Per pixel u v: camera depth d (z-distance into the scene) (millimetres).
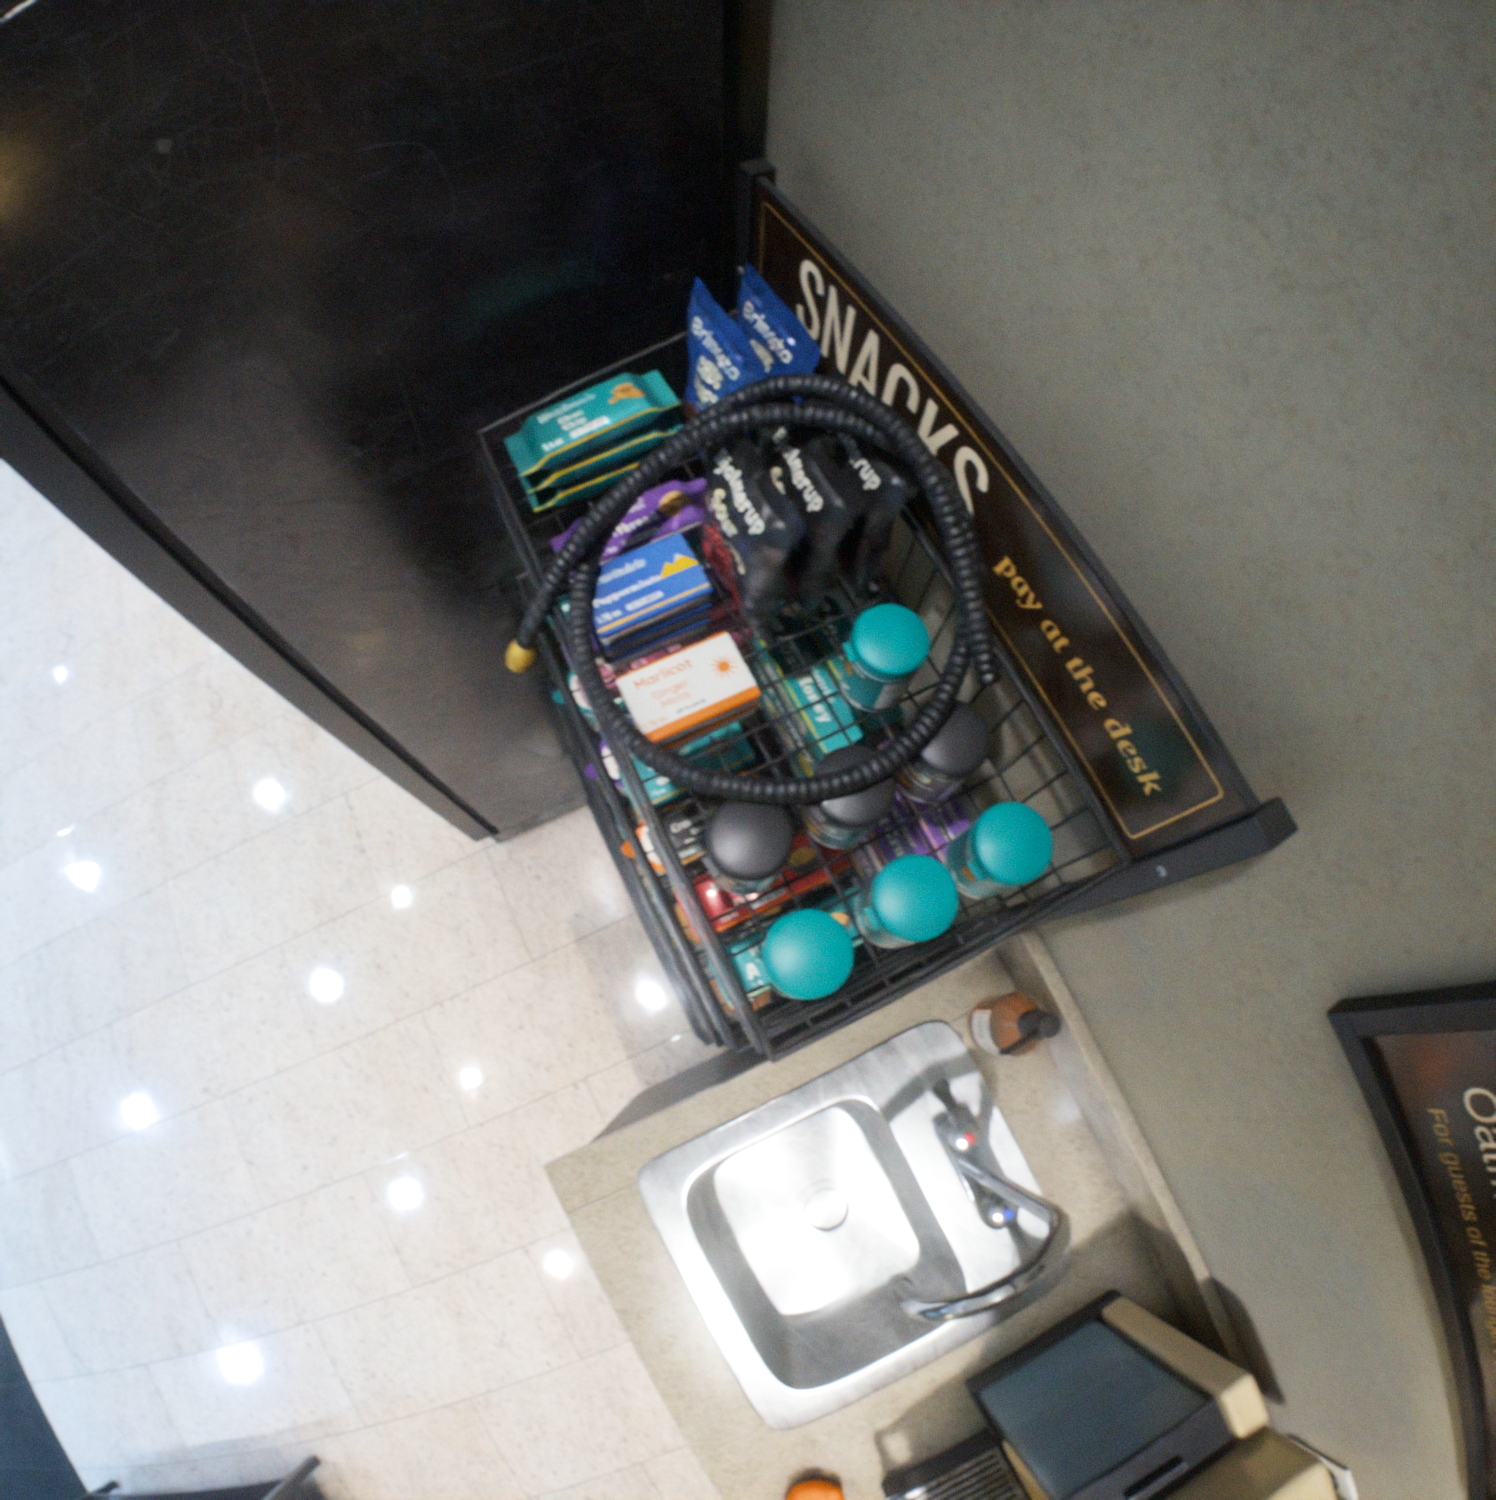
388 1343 1461
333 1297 1493
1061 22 272
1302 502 306
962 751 519
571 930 1801
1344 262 225
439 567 856
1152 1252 754
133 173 335
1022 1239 739
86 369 431
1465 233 168
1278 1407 574
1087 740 481
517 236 532
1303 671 348
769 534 508
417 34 354
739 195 553
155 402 491
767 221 545
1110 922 646
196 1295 1466
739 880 497
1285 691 365
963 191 410
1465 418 208
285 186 405
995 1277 759
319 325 516
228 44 298
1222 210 265
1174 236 297
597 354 685
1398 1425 368
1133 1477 448
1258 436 313
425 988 1751
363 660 939
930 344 529
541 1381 1444
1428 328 205
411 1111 1653
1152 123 268
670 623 597
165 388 486
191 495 587
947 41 343
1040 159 342
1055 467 470
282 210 419
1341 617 311
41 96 252
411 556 815
